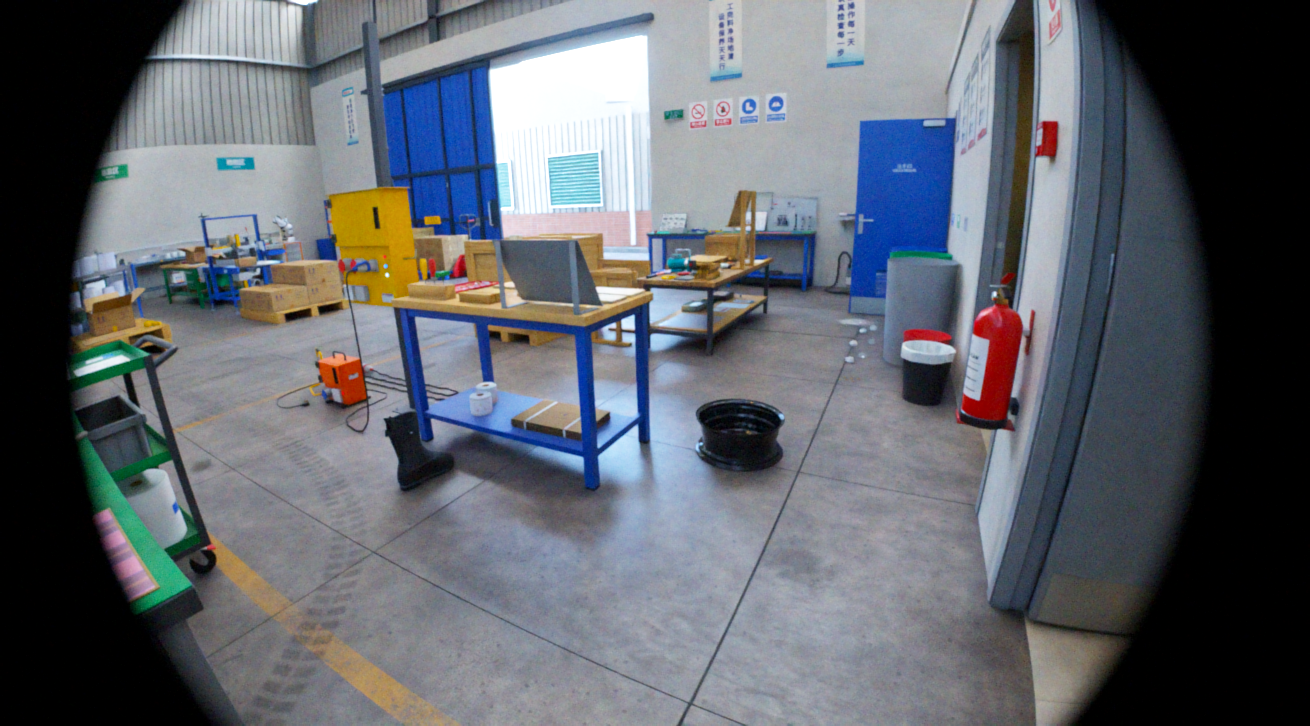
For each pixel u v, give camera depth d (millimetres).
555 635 1426
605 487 2212
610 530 1914
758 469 2311
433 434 2722
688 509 2033
